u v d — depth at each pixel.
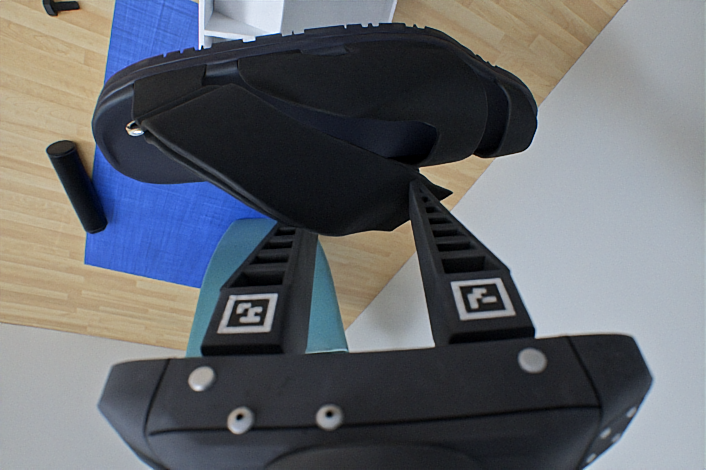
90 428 0.754
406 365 0.086
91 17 0.438
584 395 0.075
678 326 0.365
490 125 0.247
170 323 0.879
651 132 0.435
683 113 0.408
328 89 0.165
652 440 0.360
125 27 0.450
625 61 0.485
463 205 0.714
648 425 0.365
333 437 0.074
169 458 0.077
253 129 0.146
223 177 0.134
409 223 0.752
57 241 0.668
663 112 0.428
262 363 0.090
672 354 0.363
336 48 0.189
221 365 0.090
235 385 0.085
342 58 0.178
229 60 0.189
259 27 0.315
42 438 0.708
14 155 0.544
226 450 0.073
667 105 0.425
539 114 0.600
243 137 0.143
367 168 0.159
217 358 0.092
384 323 0.842
